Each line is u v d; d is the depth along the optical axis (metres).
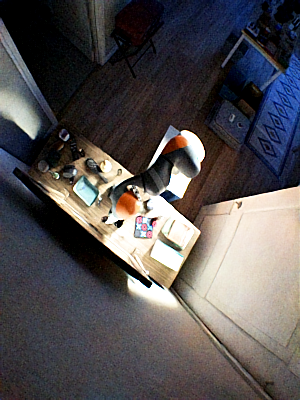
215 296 1.322
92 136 2.467
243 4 3.124
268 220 1.195
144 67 2.657
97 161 1.594
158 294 1.254
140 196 1.548
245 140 2.779
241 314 0.999
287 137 2.922
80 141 1.588
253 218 1.370
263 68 2.997
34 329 0.256
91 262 0.838
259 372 0.682
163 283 1.583
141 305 0.783
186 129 2.657
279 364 0.622
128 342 0.430
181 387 0.373
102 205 1.569
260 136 2.830
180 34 2.805
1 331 0.202
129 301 0.726
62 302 0.388
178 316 1.042
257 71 2.965
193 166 1.092
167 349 0.534
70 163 1.561
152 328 0.621
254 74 2.946
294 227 0.947
